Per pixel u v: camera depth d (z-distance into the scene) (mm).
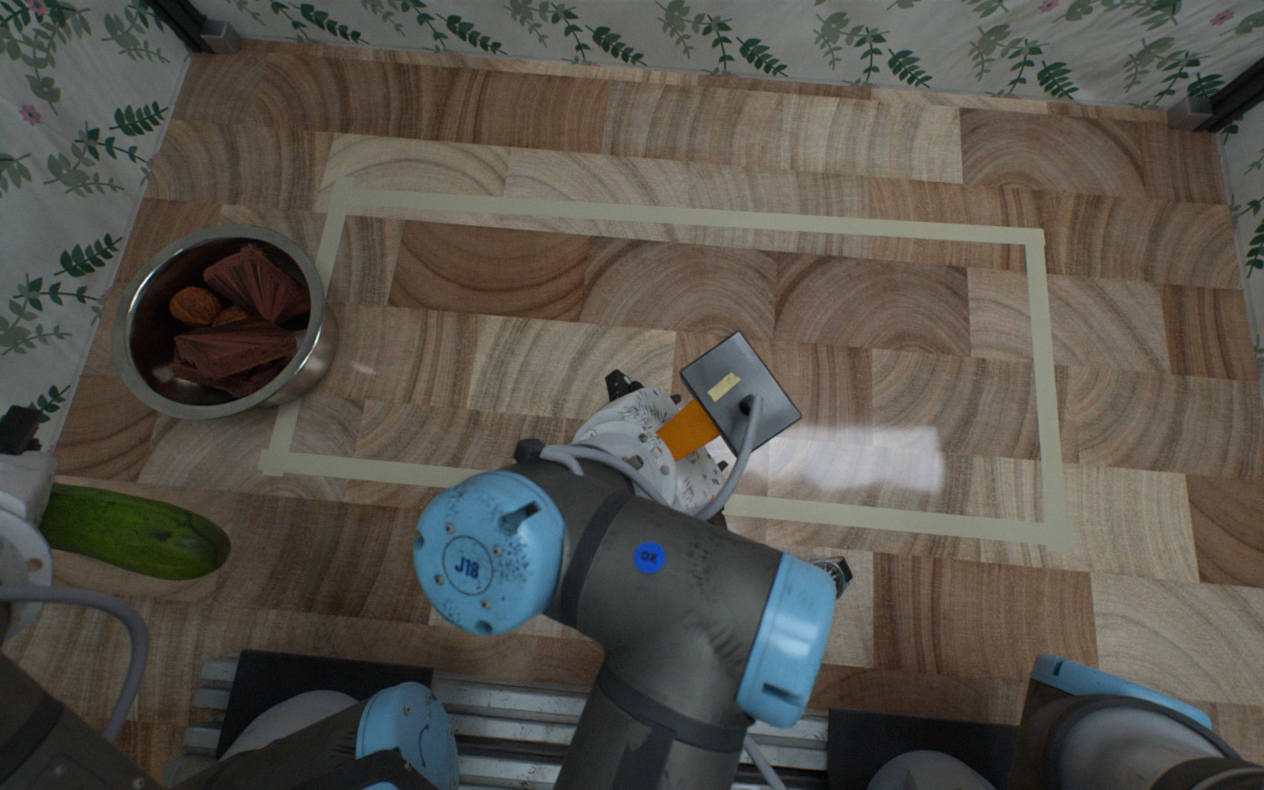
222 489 574
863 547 562
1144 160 671
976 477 579
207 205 652
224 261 546
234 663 499
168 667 533
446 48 695
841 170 666
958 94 692
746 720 193
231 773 320
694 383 323
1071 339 616
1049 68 644
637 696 188
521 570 195
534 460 240
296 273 595
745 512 570
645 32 646
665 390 600
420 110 684
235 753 404
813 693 530
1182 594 552
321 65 699
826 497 574
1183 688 532
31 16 528
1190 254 641
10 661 170
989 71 655
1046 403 598
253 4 658
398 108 685
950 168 667
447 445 585
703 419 326
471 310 622
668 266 635
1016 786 343
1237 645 541
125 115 625
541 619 545
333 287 628
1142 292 630
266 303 578
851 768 474
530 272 633
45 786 160
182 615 544
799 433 590
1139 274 635
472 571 202
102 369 604
